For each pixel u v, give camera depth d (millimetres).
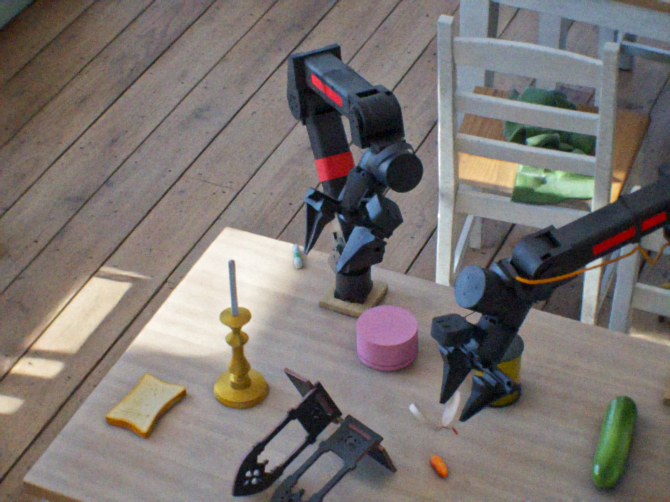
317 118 2790
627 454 2616
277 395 2742
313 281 2965
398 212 2564
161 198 4430
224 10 5157
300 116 2796
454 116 3526
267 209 4368
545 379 2755
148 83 4848
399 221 2546
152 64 4941
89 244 4272
